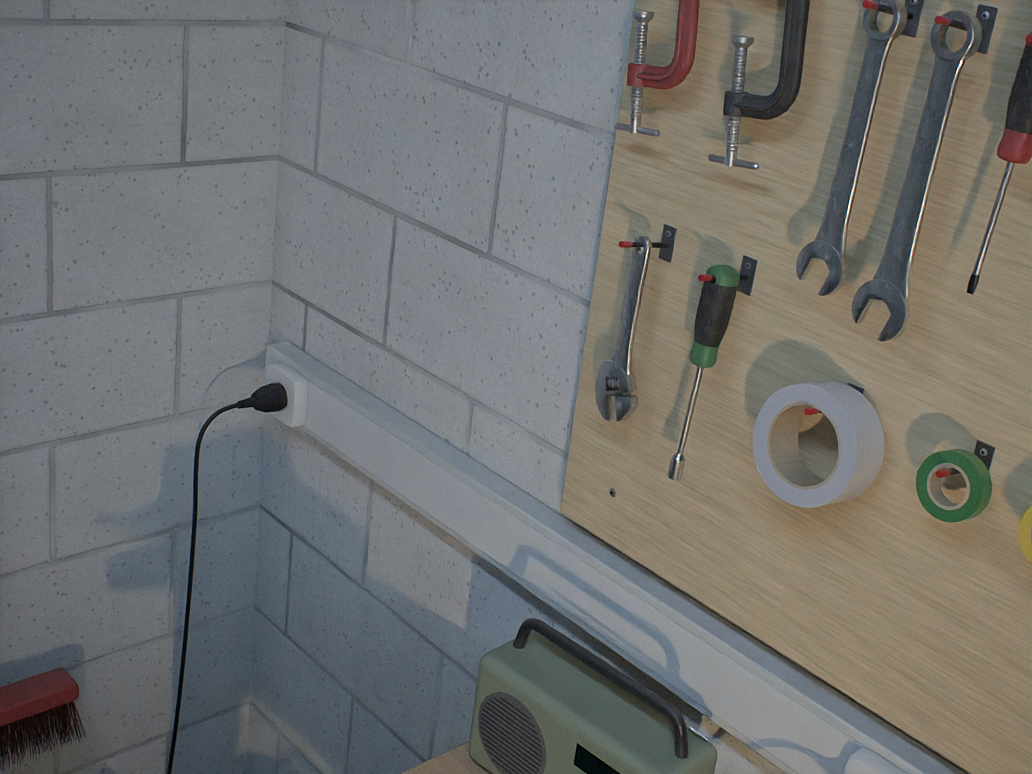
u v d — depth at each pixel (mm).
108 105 1784
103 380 1929
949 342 1171
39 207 1768
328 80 1870
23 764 2075
